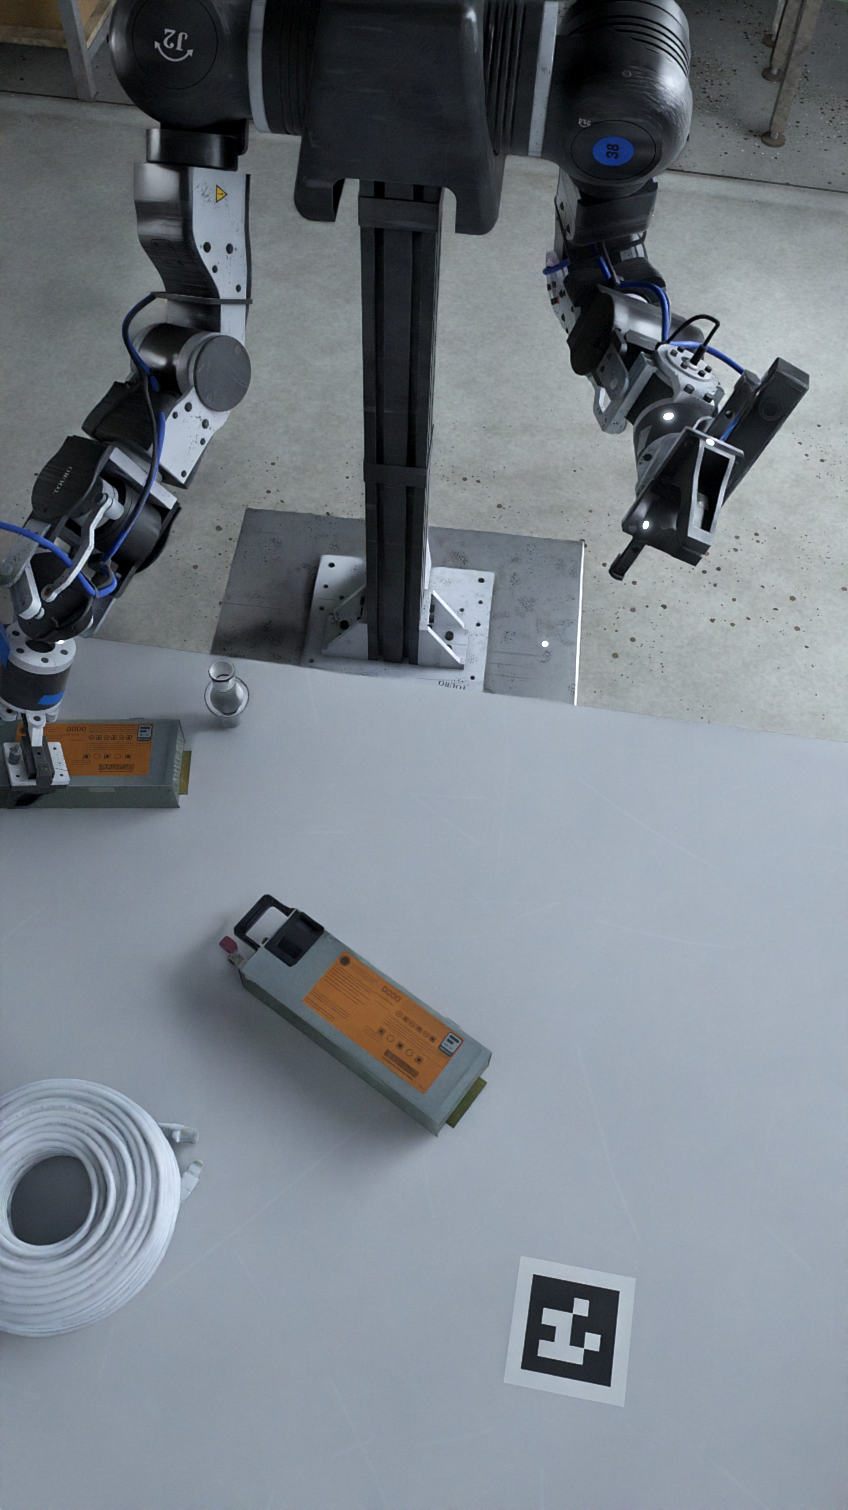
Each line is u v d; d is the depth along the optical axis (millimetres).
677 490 805
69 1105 846
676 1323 835
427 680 1400
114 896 992
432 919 990
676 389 845
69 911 984
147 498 940
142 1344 819
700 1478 786
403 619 1352
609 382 896
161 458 894
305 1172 882
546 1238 862
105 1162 828
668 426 822
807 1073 930
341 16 753
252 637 1438
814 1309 842
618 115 787
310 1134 896
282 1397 804
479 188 845
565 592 1487
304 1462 785
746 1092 922
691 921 995
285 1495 775
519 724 1092
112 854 1012
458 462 2247
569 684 1414
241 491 2194
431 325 988
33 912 983
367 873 1010
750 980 969
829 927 995
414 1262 852
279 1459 785
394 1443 792
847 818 1050
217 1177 878
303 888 1001
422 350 1012
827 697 1990
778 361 879
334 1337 825
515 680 1415
